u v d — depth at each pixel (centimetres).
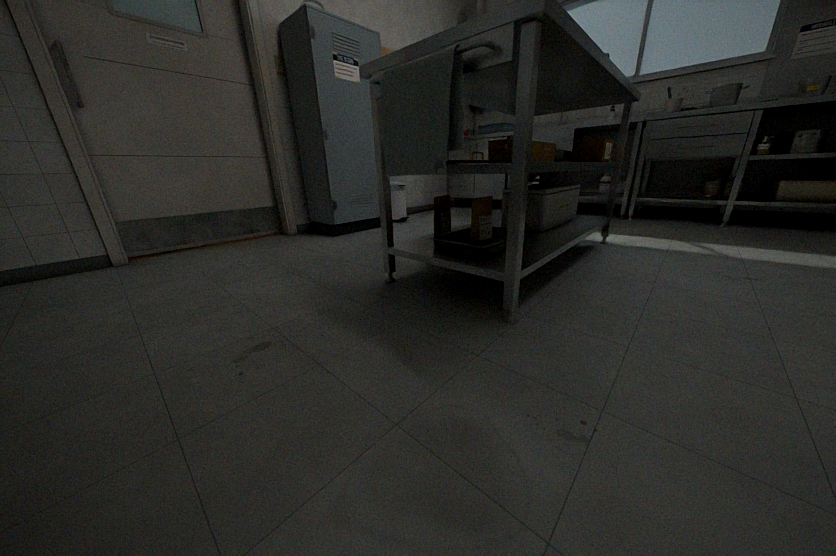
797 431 54.4
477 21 75.0
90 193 158.2
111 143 169.6
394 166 100.1
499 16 71.2
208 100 197.9
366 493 46.1
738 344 80.7
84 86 158.4
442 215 136.6
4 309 117.2
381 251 185.6
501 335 88.5
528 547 39.0
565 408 61.2
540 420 58.5
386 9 268.2
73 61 154.1
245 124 216.3
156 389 70.3
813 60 212.2
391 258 129.9
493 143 105.7
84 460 53.0
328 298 118.4
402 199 286.9
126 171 176.3
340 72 205.5
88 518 43.9
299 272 150.7
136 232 184.7
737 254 158.4
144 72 173.6
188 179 198.4
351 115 218.3
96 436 57.9
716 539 39.2
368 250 188.9
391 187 278.5
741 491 44.8
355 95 217.4
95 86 161.1
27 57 136.3
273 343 87.9
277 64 211.9
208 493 46.8
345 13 241.3
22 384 73.4
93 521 43.5
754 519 41.3
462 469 49.4
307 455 52.7
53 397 68.7
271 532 41.5
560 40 80.9
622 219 268.0
